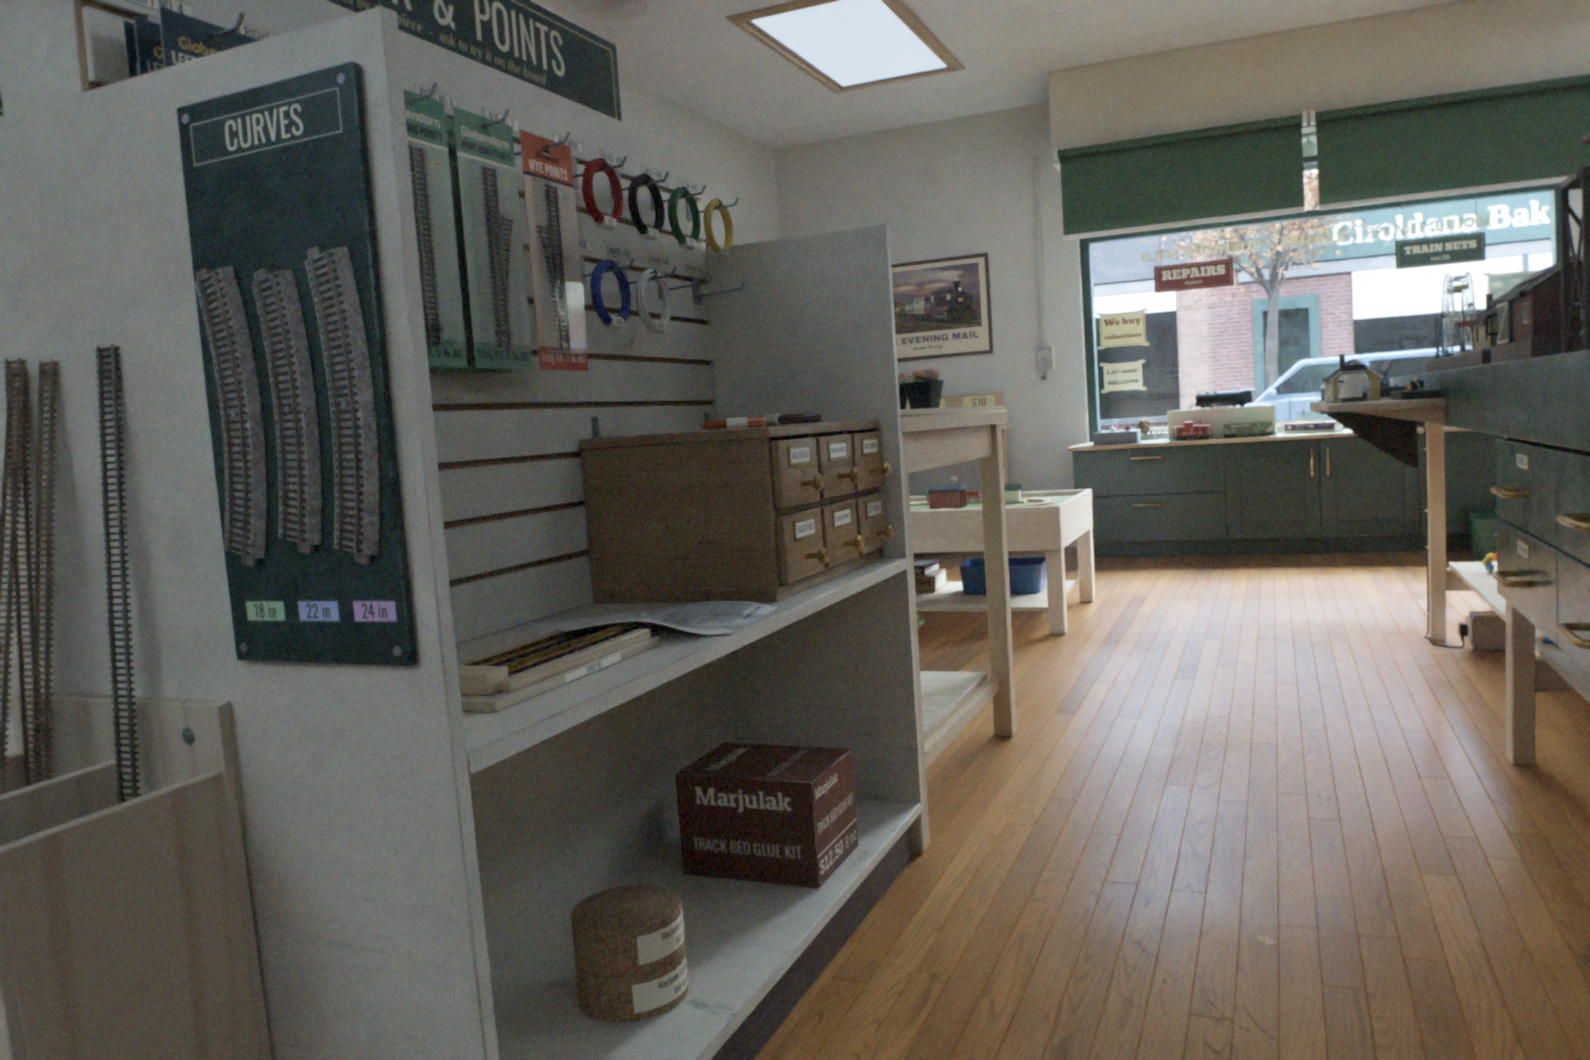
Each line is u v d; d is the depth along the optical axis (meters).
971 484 7.022
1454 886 1.846
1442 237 5.716
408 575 0.914
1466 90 5.251
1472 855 1.963
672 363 2.016
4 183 1.056
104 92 0.991
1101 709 3.108
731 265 2.127
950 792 2.509
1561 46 5.084
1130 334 6.657
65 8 1.025
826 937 1.735
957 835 2.247
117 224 1.002
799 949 1.563
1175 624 4.220
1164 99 5.769
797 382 2.103
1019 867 2.066
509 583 1.569
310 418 0.918
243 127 0.919
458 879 0.934
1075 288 6.648
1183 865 2.020
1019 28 5.274
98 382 1.022
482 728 1.017
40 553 1.095
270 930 1.029
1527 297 1.813
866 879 1.908
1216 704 3.073
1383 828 2.117
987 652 3.960
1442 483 3.584
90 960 0.882
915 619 2.152
